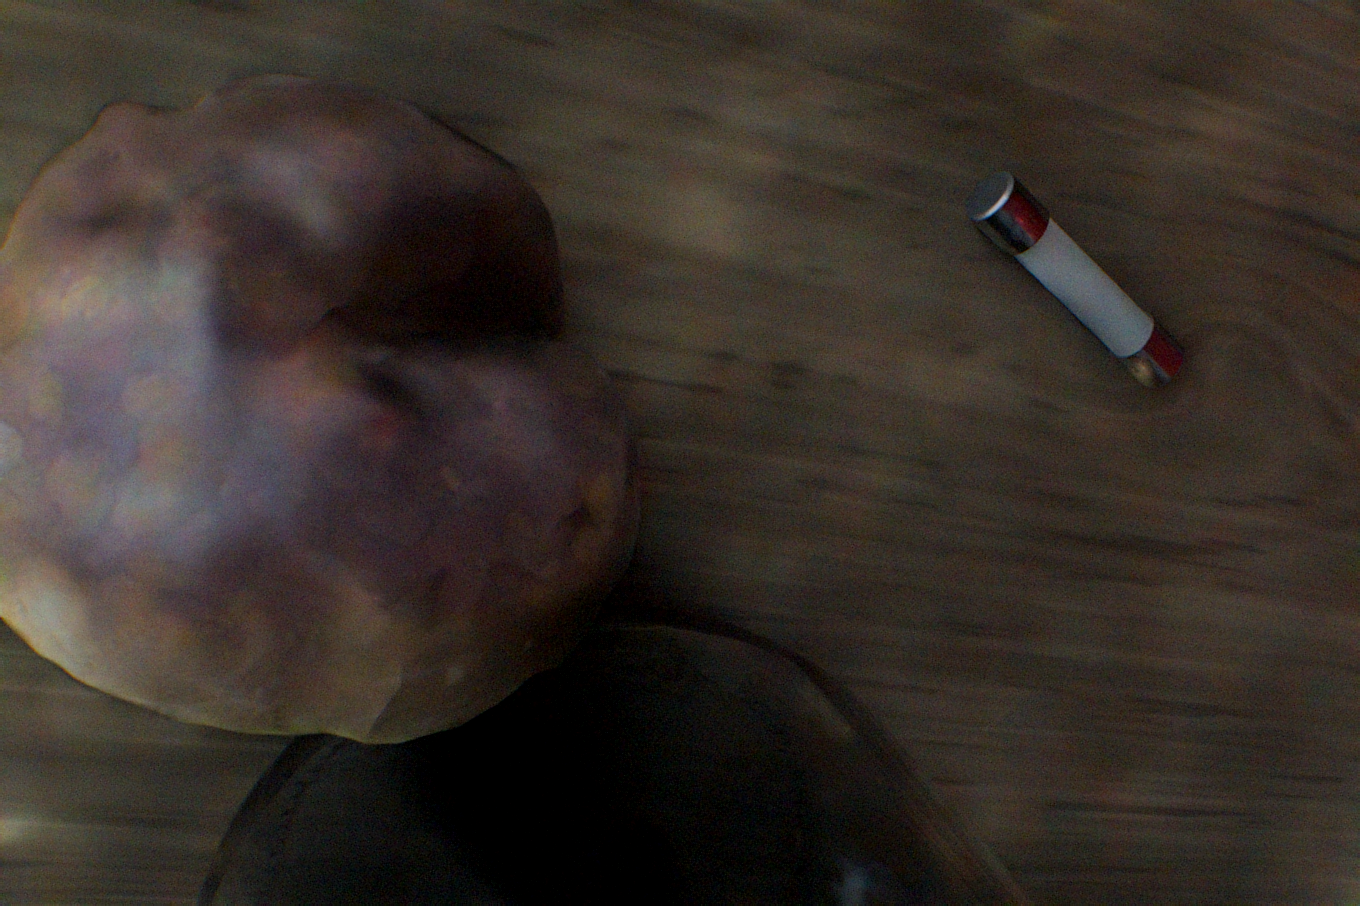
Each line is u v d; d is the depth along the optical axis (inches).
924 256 7.28
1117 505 8.35
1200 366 8.18
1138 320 7.65
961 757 8.66
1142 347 7.70
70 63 5.52
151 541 4.81
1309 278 8.22
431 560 5.11
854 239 7.10
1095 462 8.18
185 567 4.83
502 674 5.39
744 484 7.41
